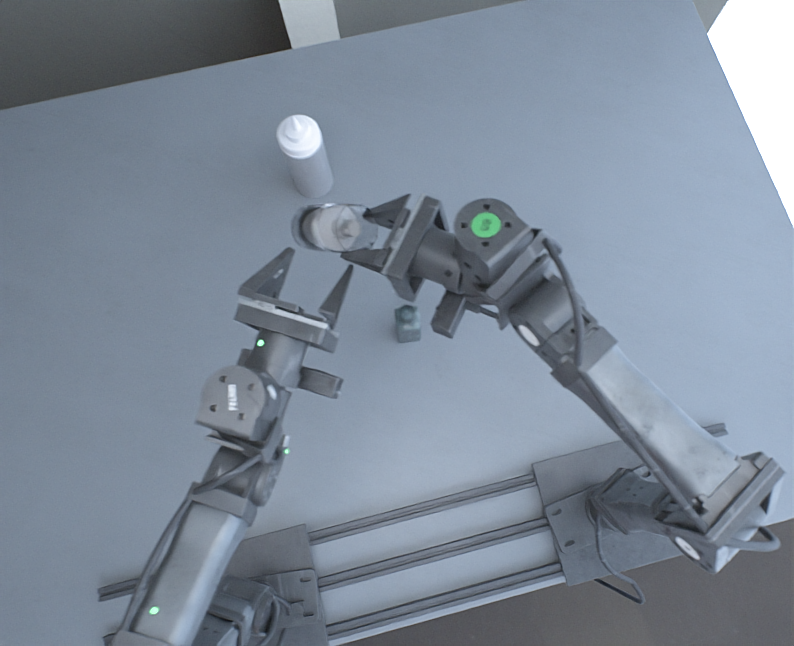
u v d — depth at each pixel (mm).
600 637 1627
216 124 1169
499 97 1186
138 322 1064
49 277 1085
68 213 1119
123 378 1037
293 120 942
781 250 1102
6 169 1142
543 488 965
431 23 1232
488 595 929
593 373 566
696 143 1160
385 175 1141
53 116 1173
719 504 518
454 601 927
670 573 1670
